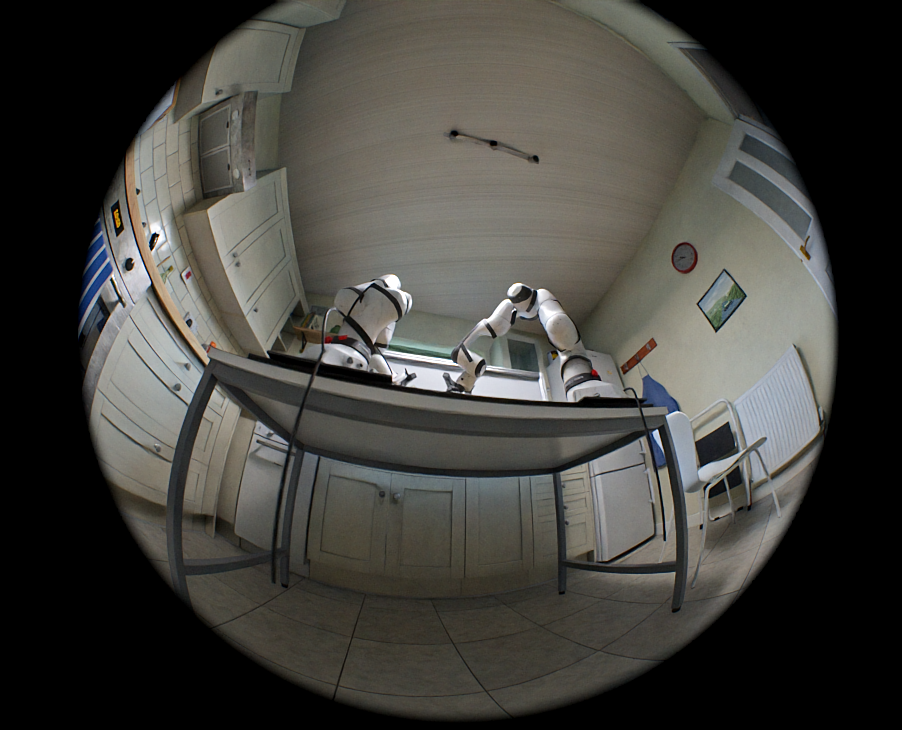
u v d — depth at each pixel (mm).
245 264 1058
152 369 297
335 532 772
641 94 683
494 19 455
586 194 1545
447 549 857
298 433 711
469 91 999
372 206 1709
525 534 961
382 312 672
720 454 670
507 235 1928
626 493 1123
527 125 1178
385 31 515
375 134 1233
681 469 587
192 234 626
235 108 325
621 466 1262
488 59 774
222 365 347
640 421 517
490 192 1633
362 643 213
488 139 1296
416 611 525
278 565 545
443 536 901
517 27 497
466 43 666
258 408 528
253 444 869
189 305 785
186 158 323
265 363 383
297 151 1207
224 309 1098
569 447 711
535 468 1036
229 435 790
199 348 567
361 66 750
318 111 980
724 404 808
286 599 299
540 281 2296
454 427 419
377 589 653
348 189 1566
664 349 1479
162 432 306
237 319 1180
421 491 1037
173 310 390
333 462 997
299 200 1565
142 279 201
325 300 2405
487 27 529
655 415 540
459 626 413
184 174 378
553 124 1138
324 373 423
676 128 777
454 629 389
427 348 2484
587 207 1635
